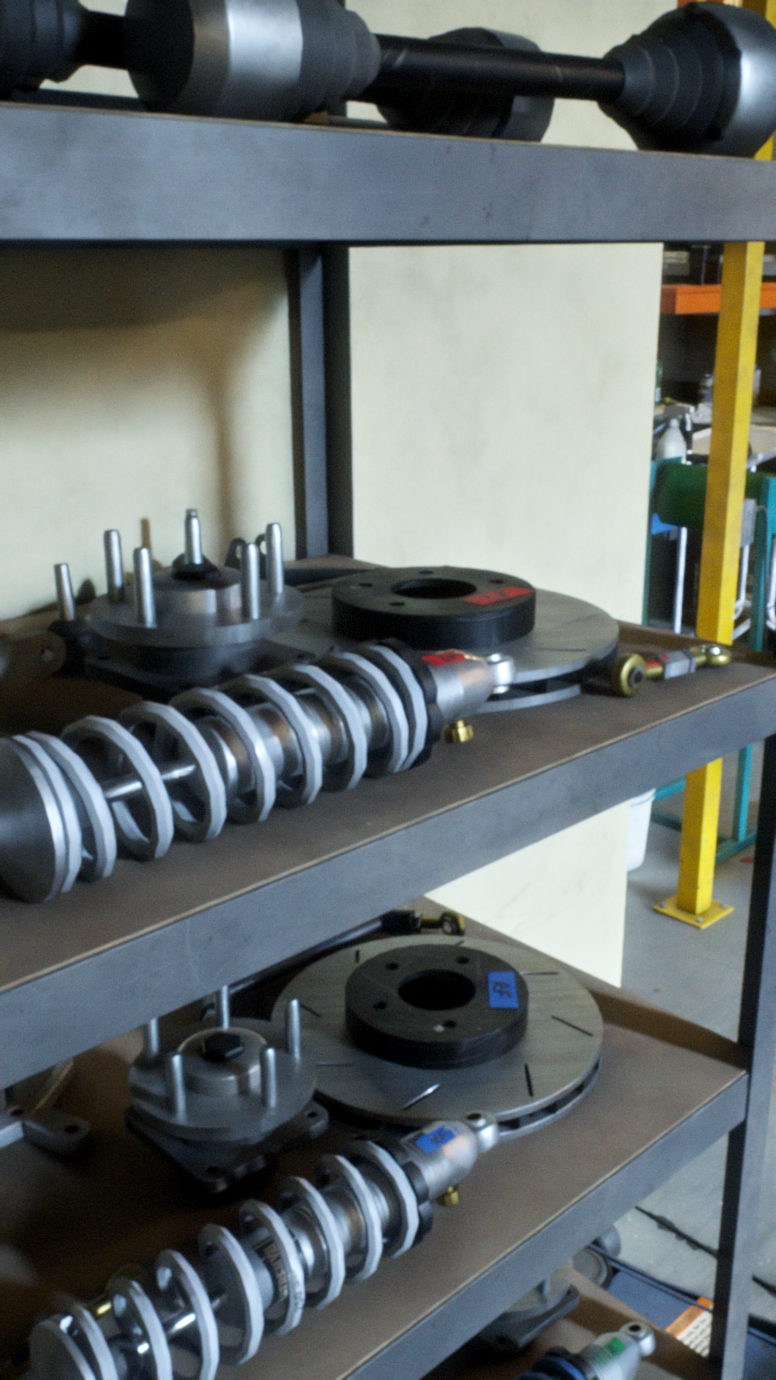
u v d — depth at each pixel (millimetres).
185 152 555
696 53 869
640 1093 1119
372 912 751
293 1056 1015
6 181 504
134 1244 953
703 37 868
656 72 852
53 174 517
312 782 745
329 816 769
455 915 1344
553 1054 1127
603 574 1844
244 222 584
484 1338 1269
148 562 817
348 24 667
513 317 1595
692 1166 2295
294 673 771
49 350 1183
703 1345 1770
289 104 646
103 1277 922
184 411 1298
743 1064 1158
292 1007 1004
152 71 631
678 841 3561
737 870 3391
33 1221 977
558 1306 1307
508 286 1577
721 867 3408
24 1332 876
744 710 995
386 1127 1066
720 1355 1301
